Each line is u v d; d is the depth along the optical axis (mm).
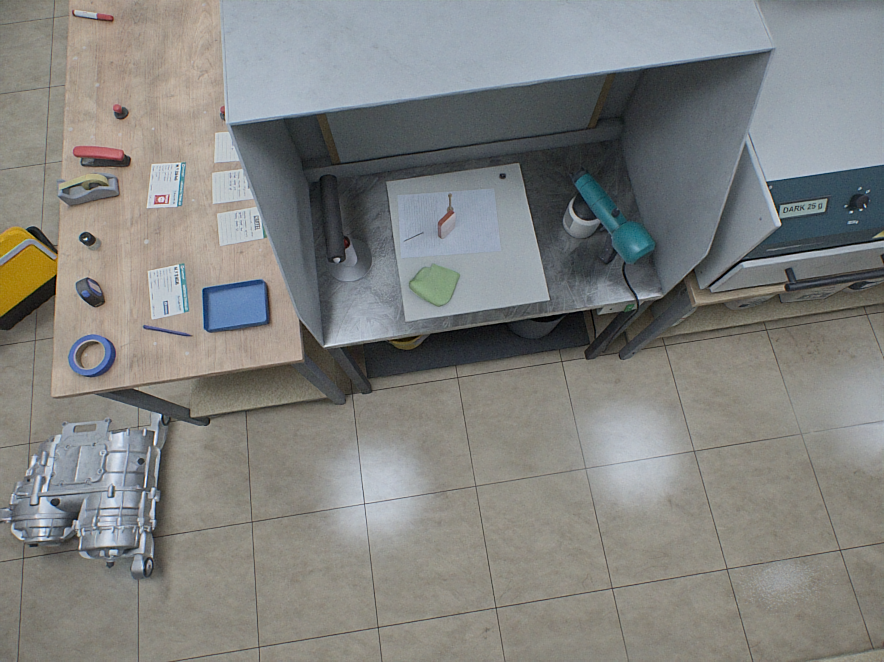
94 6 1860
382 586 2151
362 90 1003
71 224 1629
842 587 2127
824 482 2237
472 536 2198
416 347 2296
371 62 1021
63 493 2009
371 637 2101
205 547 2200
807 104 1311
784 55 1352
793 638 2080
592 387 2360
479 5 1055
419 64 1018
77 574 2179
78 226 1627
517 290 1623
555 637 2092
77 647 2105
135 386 1504
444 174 1736
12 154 2728
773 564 2153
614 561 2165
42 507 2015
